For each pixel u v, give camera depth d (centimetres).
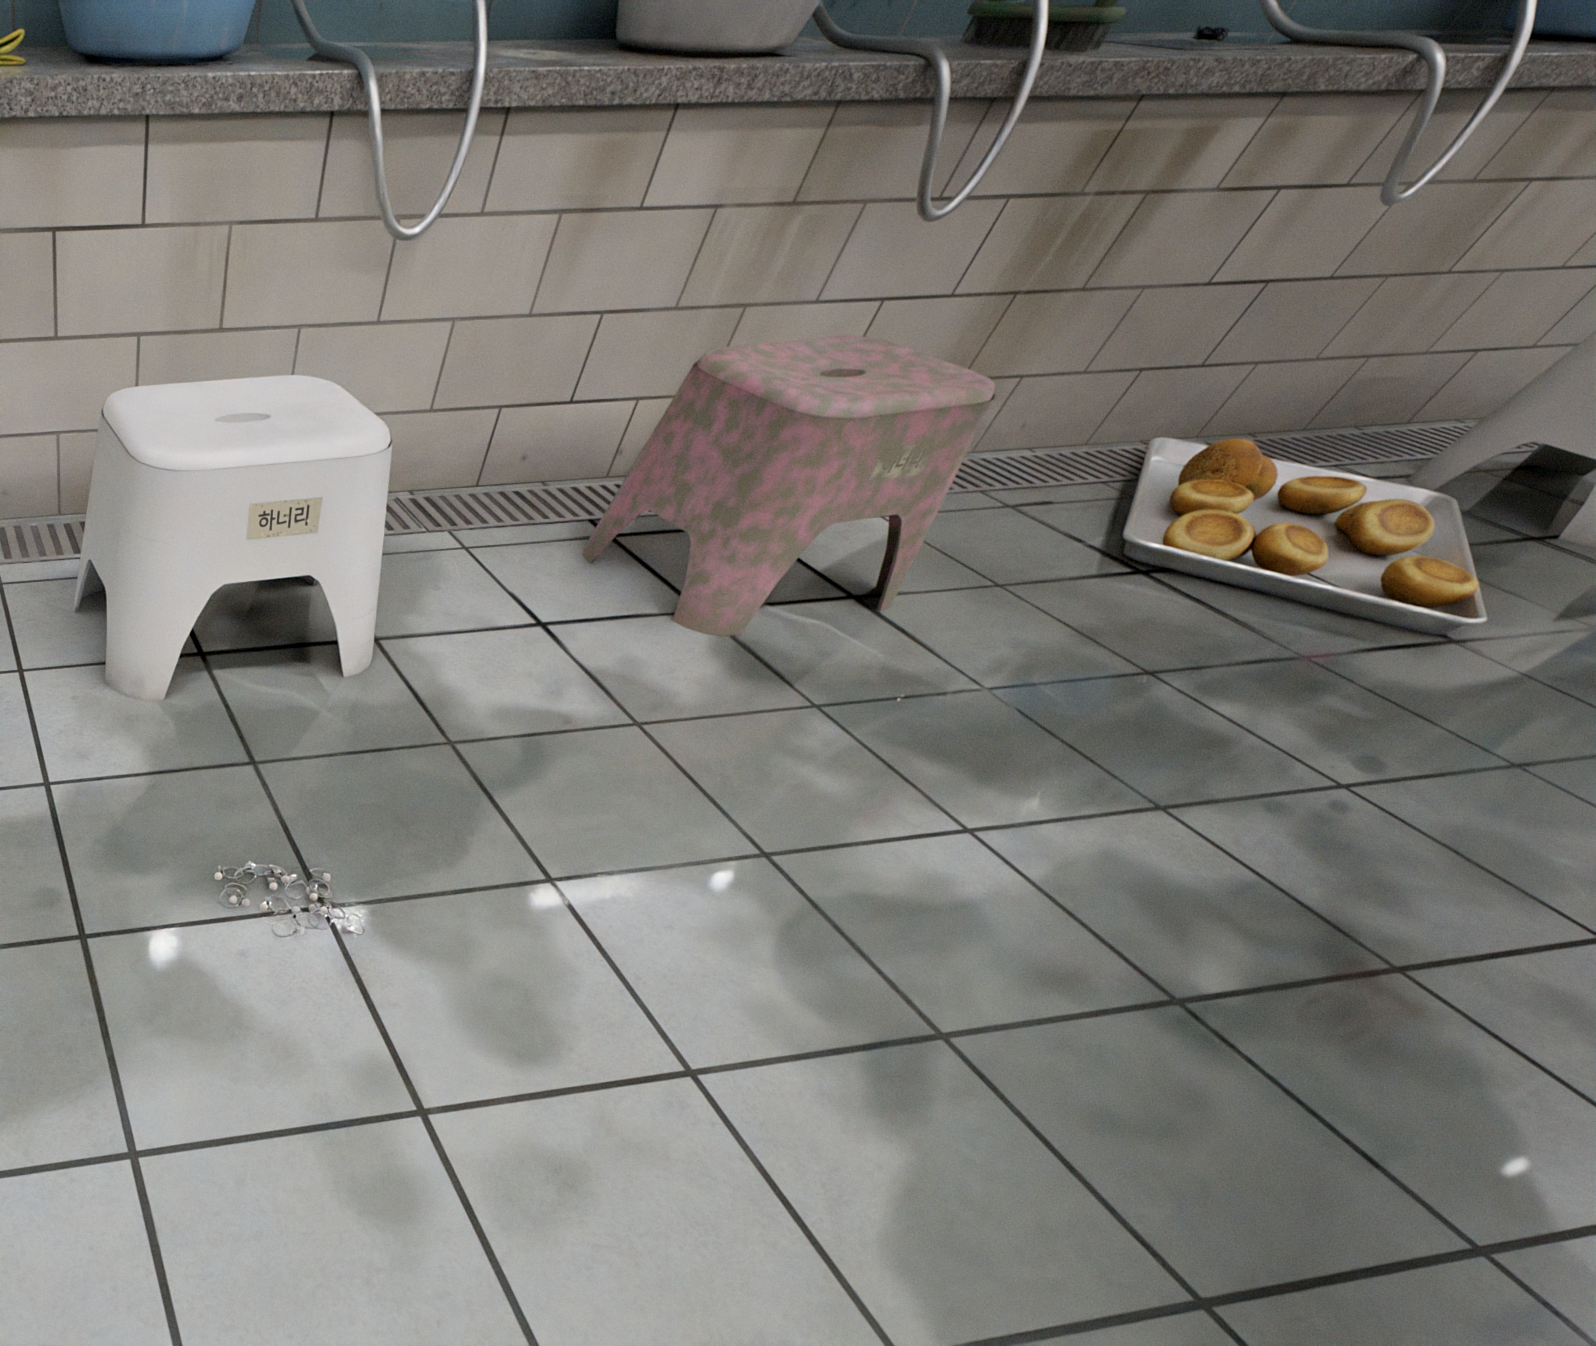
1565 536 117.9
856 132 104.4
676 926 72.8
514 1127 60.7
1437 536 116.4
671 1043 65.2
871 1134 60.4
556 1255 54.9
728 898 74.8
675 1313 52.7
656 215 107.4
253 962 70.3
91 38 94.2
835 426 88.4
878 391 90.4
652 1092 62.5
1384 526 112.4
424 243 105.8
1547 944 71.6
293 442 80.8
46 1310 52.8
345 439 81.4
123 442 83.5
